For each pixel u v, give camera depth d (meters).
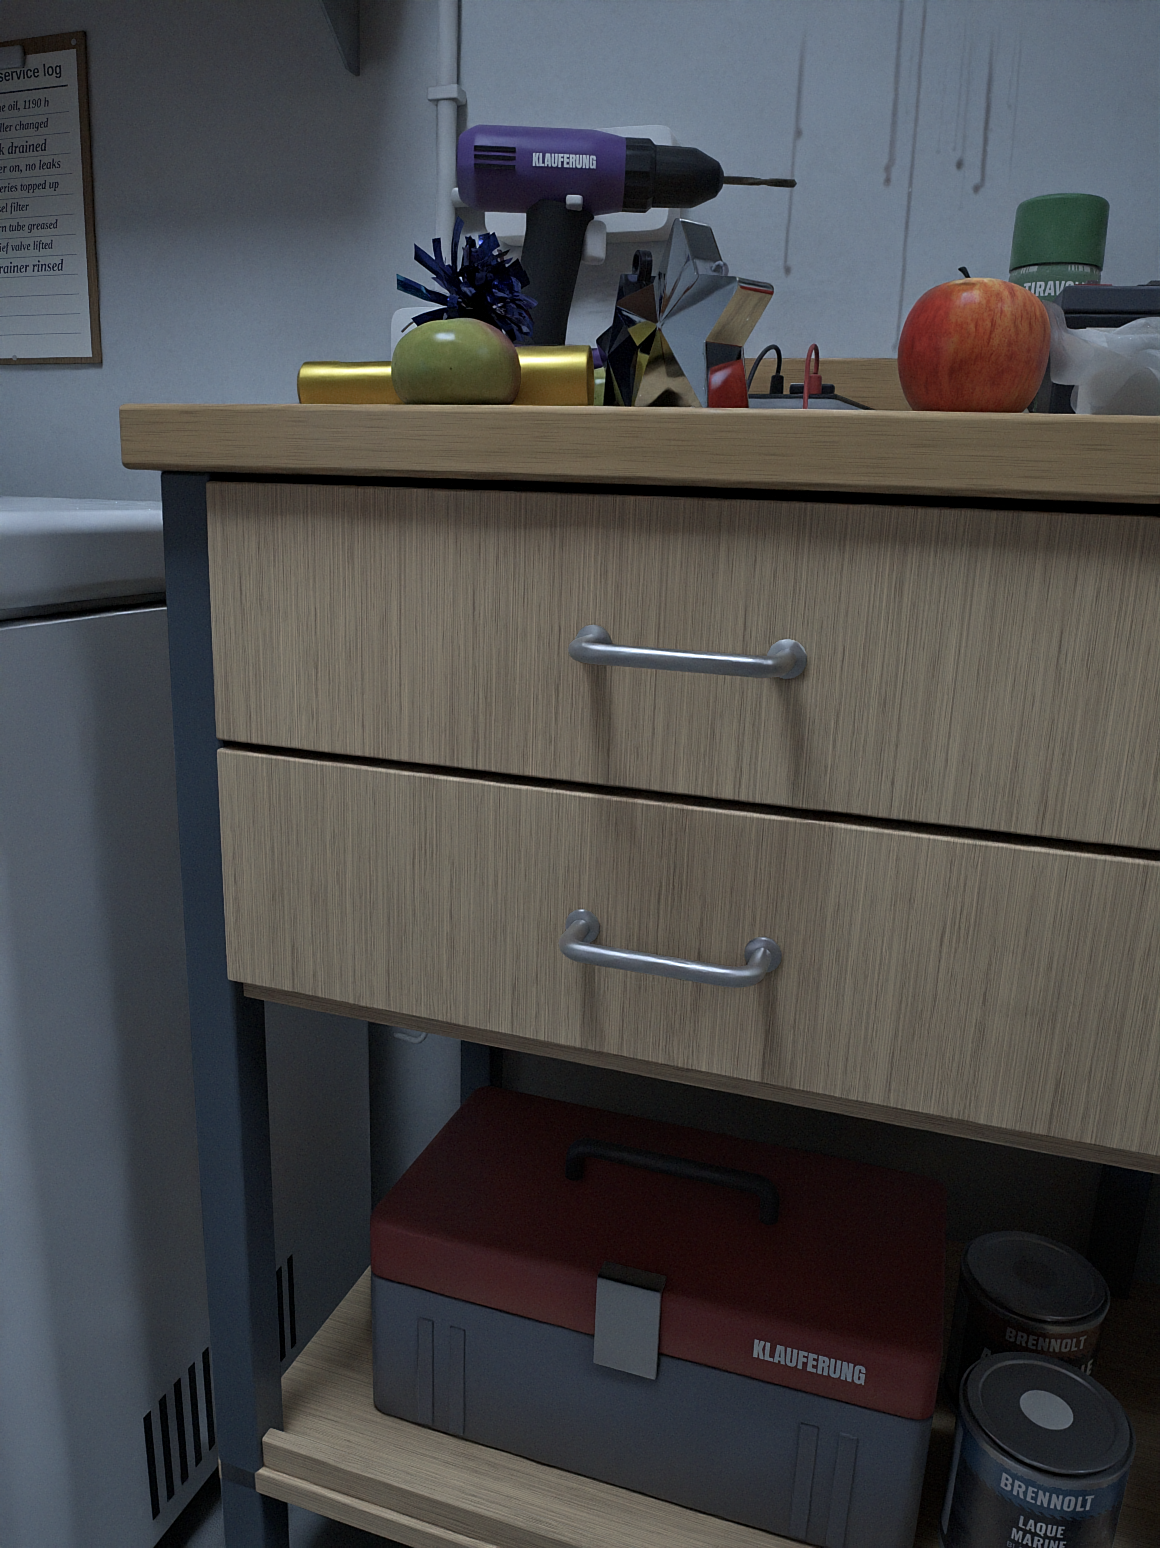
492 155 0.787
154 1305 0.831
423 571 0.574
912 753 0.516
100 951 0.736
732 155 0.932
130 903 0.759
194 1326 0.884
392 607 0.584
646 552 0.534
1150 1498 0.778
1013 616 0.489
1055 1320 0.792
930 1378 0.681
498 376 0.563
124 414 0.598
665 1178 0.851
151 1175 0.812
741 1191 0.838
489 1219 0.795
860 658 0.514
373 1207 1.307
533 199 0.806
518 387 0.584
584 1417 0.770
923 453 0.476
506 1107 0.942
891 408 0.923
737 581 0.524
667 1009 0.584
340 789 0.618
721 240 0.950
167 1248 0.839
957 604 0.495
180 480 0.619
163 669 0.766
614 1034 0.598
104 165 1.120
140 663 0.743
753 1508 0.742
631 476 0.518
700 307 0.532
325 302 1.077
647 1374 0.738
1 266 1.179
